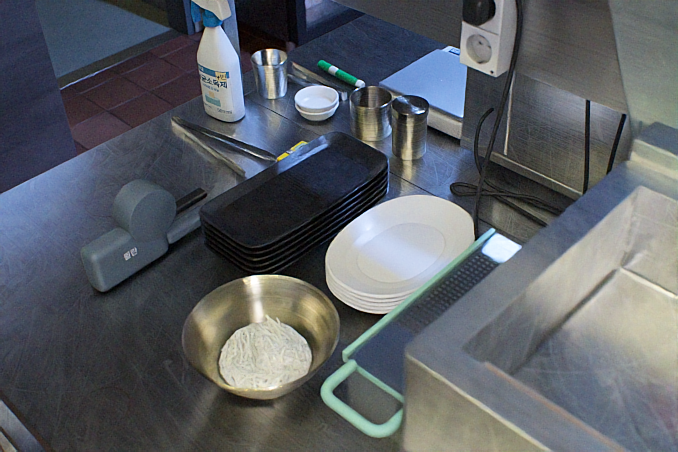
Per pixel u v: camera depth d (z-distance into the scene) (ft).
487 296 2.351
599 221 2.595
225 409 3.355
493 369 2.261
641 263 2.889
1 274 4.037
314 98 5.118
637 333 2.725
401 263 3.843
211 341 3.504
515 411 2.036
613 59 3.197
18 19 7.321
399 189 4.467
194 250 4.130
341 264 3.809
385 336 3.209
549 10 3.298
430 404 2.227
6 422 4.674
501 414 2.030
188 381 3.475
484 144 4.499
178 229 4.125
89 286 3.950
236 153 4.787
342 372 3.072
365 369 3.083
